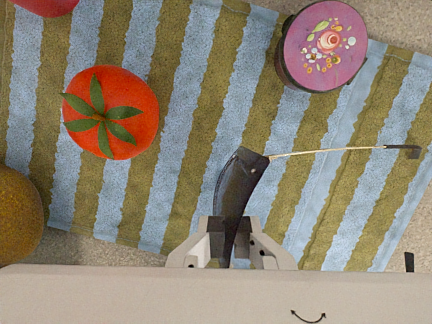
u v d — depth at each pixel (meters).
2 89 0.169
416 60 0.156
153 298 0.076
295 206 0.182
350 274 0.081
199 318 0.069
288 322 0.067
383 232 0.185
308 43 0.126
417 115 0.164
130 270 0.088
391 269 0.197
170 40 0.158
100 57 0.162
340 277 0.080
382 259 0.190
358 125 0.167
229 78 0.162
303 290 0.076
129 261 0.203
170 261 0.101
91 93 0.123
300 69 0.131
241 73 0.161
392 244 0.187
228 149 0.174
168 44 0.159
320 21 0.124
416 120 0.165
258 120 0.168
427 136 0.167
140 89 0.132
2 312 0.075
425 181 0.175
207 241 0.119
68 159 0.179
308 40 0.126
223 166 0.176
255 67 0.160
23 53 0.163
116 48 0.160
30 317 0.073
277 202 0.182
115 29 0.158
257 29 0.155
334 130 0.168
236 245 0.123
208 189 0.181
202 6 0.153
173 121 0.170
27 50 0.162
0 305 0.077
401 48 0.155
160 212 0.186
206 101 0.166
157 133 0.172
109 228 0.191
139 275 0.085
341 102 0.164
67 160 0.179
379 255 0.190
